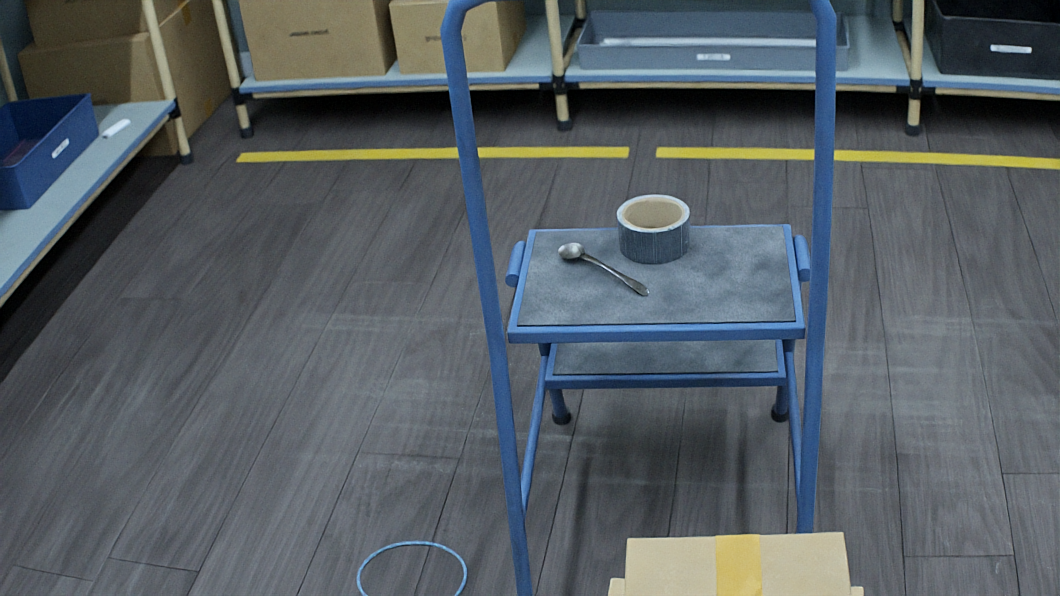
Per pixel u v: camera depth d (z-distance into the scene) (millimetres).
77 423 2074
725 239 1466
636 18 2917
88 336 2325
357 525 1787
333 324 2263
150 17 2718
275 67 2935
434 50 2824
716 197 2518
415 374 2100
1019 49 2504
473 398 2025
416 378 2090
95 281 2512
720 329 1315
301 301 2345
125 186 2906
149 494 1889
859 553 1617
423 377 2090
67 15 2855
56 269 2582
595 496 1788
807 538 1074
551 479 1832
